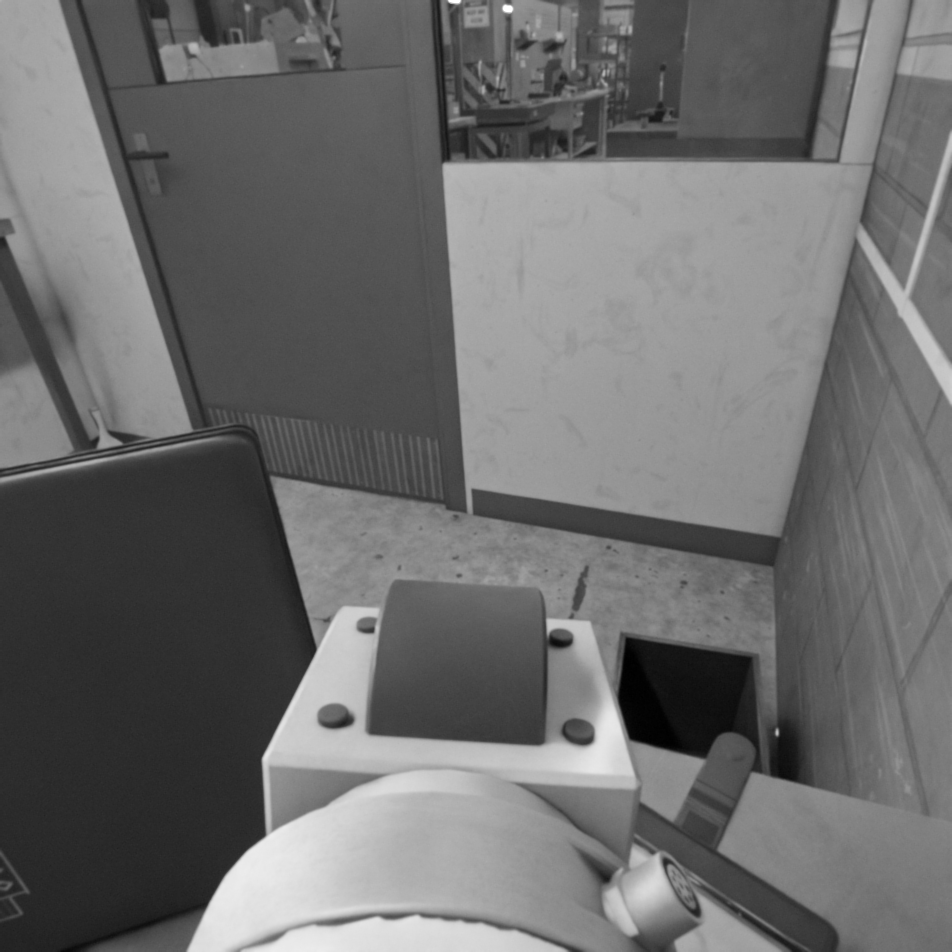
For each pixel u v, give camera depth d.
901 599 0.723
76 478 0.274
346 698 0.130
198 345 2.058
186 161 1.721
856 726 0.809
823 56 2.169
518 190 1.454
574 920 0.077
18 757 0.319
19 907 0.358
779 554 1.664
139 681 0.322
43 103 1.761
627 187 1.372
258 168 1.661
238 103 1.585
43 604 0.291
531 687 0.120
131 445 0.284
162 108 1.663
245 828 0.386
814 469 1.364
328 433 2.062
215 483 0.293
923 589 0.663
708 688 1.177
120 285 2.018
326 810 0.093
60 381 1.937
